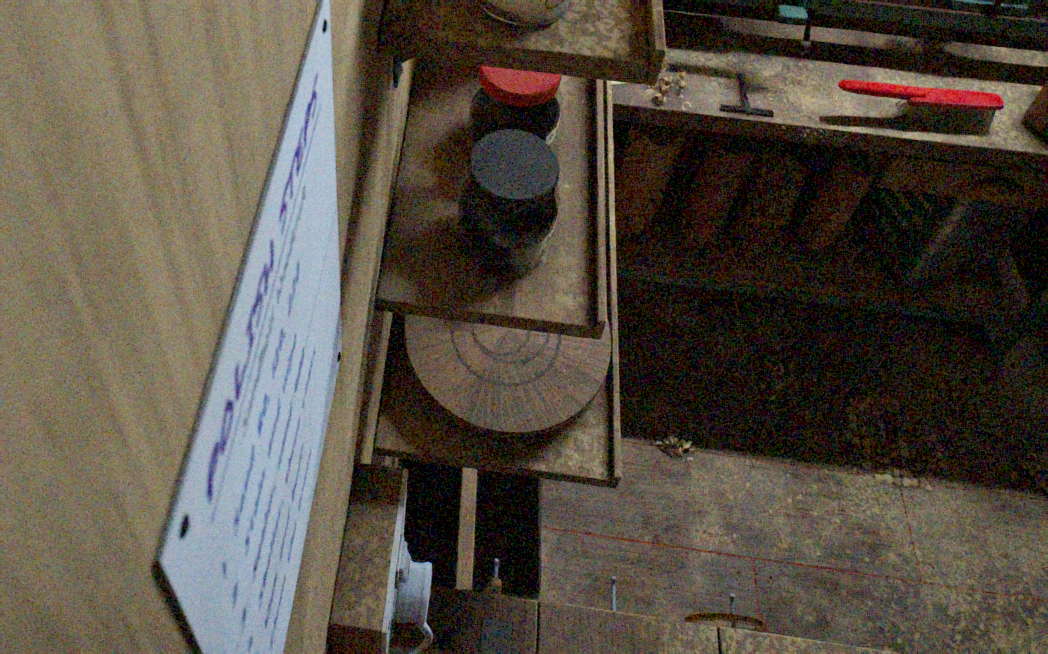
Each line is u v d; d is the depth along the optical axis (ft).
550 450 3.434
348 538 2.564
